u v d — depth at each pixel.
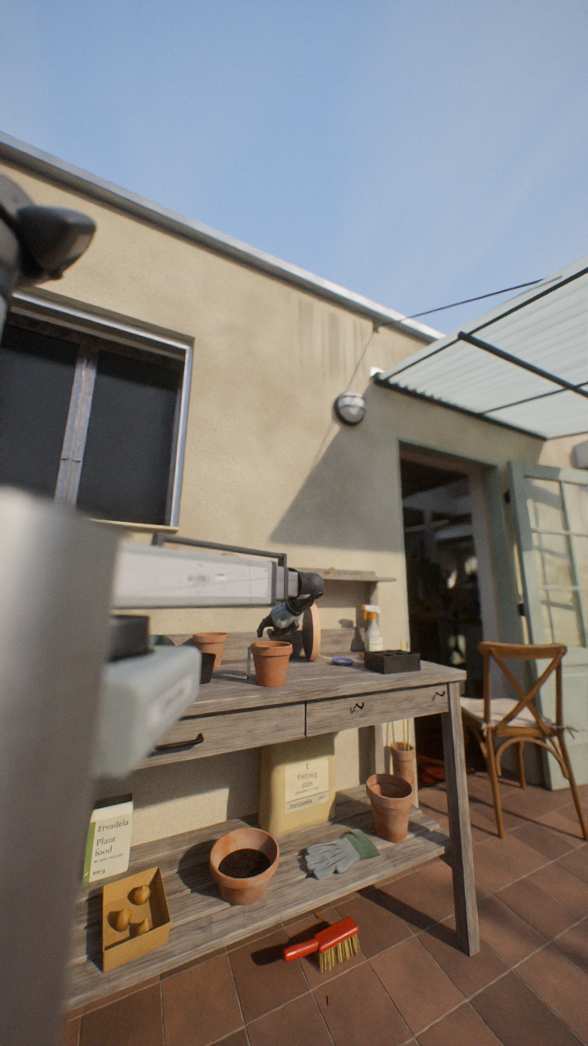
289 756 1.244
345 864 1.040
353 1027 0.880
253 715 0.916
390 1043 0.849
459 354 1.706
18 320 1.508
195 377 1.576
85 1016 0.894
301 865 1.056
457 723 1.201
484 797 1.895
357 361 2.043
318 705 1.003
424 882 1.328
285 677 1.099
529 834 1.605
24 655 0.199
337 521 1.770
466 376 1.924
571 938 1.119
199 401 1.563
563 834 1.609
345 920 1.102
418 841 1.167
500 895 1.275
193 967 1.016
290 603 0.917
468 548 10.510
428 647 4.626
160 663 0.413
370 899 1.250
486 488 2.542
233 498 1.548
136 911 0.892
